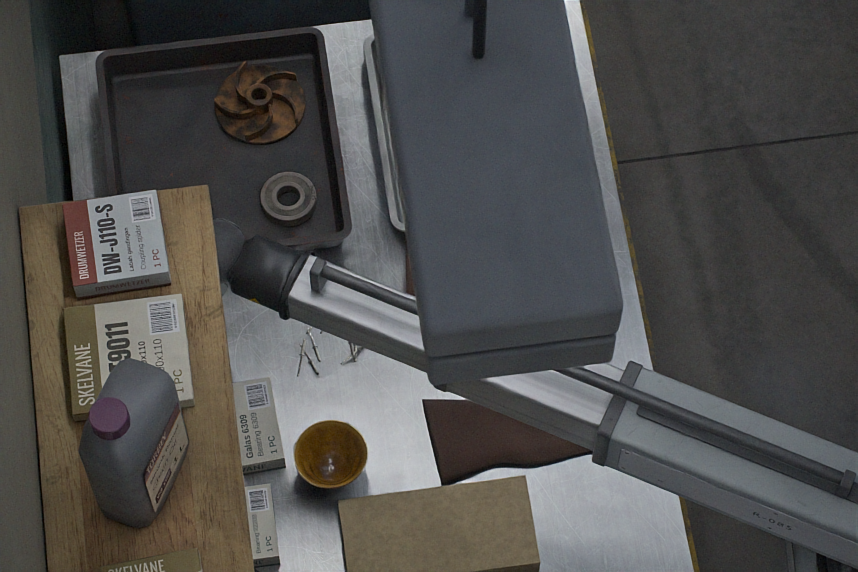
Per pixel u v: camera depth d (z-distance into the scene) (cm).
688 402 254.6
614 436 253.1
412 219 138.6
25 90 279.4
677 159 408.7
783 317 396.2
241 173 311.4
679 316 396.3
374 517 287.4
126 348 243.2
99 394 223.3
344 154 312.9
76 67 318.2
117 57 313.8
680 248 401.6
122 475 222.8
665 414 251.6
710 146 409.8
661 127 411.4
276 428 292.8
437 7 144.6
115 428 217.6
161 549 236.4
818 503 249.9
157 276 246.0
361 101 316.2
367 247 307.1
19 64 276.6
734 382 391.3
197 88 316.7
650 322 395.8
